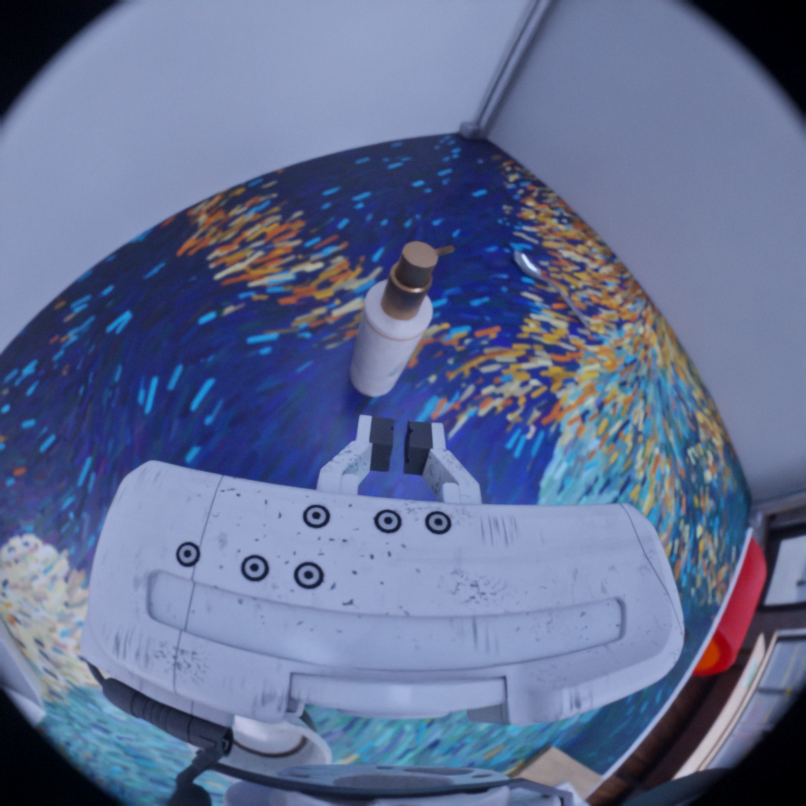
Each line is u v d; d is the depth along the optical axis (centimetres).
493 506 10.7
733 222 35.0
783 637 75.6
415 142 60.2
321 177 50.1
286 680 5.7
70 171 19.7
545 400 45.0
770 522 172.4
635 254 59.3
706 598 41.6
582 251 59.8
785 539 143.3
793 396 36.9
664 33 16.9
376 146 56.7
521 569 8.9
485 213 55.7
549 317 50.4
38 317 30.2
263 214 44.8
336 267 44.2
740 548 48.3
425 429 14.2
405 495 36.8
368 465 13.9
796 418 37.2
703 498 48.4
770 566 142.1
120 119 19.9
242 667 5.7
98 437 29.6
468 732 27.9
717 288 46.0
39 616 17.9
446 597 8.1
